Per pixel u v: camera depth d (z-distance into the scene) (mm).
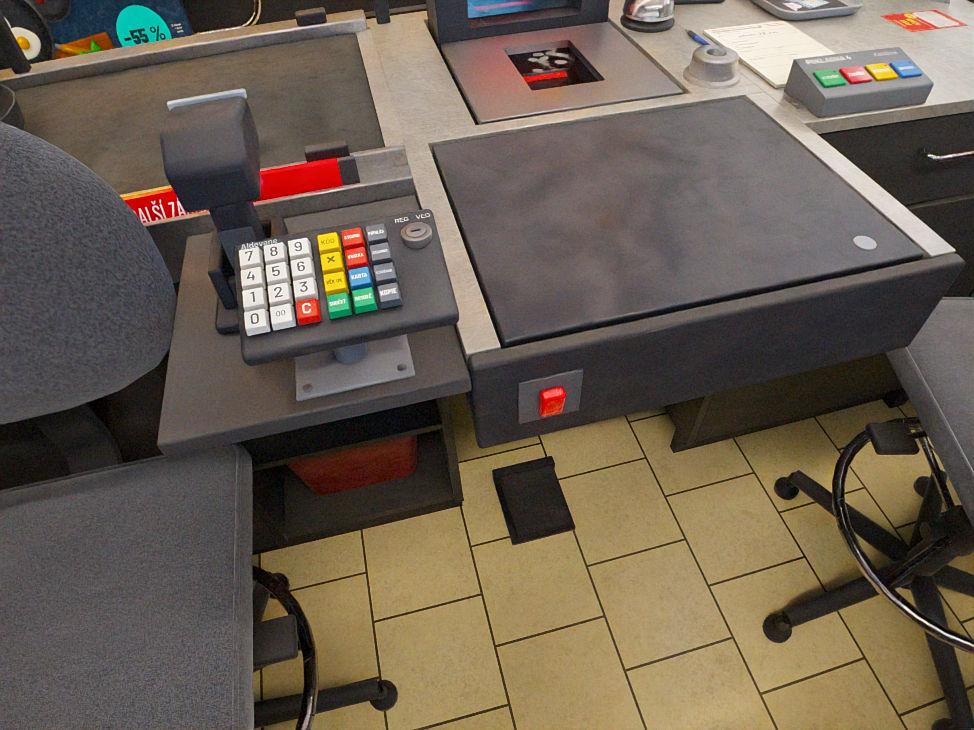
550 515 1243
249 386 507
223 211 491
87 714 528
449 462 1120
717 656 1092
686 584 1184
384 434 1032
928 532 964
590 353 520
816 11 956
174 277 687
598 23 983
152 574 623
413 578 1215
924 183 888
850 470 1333
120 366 618
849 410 1441
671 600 1164
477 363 500
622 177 674
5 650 571
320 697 990
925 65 851
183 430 479
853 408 1444
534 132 749
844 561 1197
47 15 1757
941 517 978
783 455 1367
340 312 441
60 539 652
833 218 611
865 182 654
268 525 1129
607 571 1209
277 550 1265
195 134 453
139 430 857
